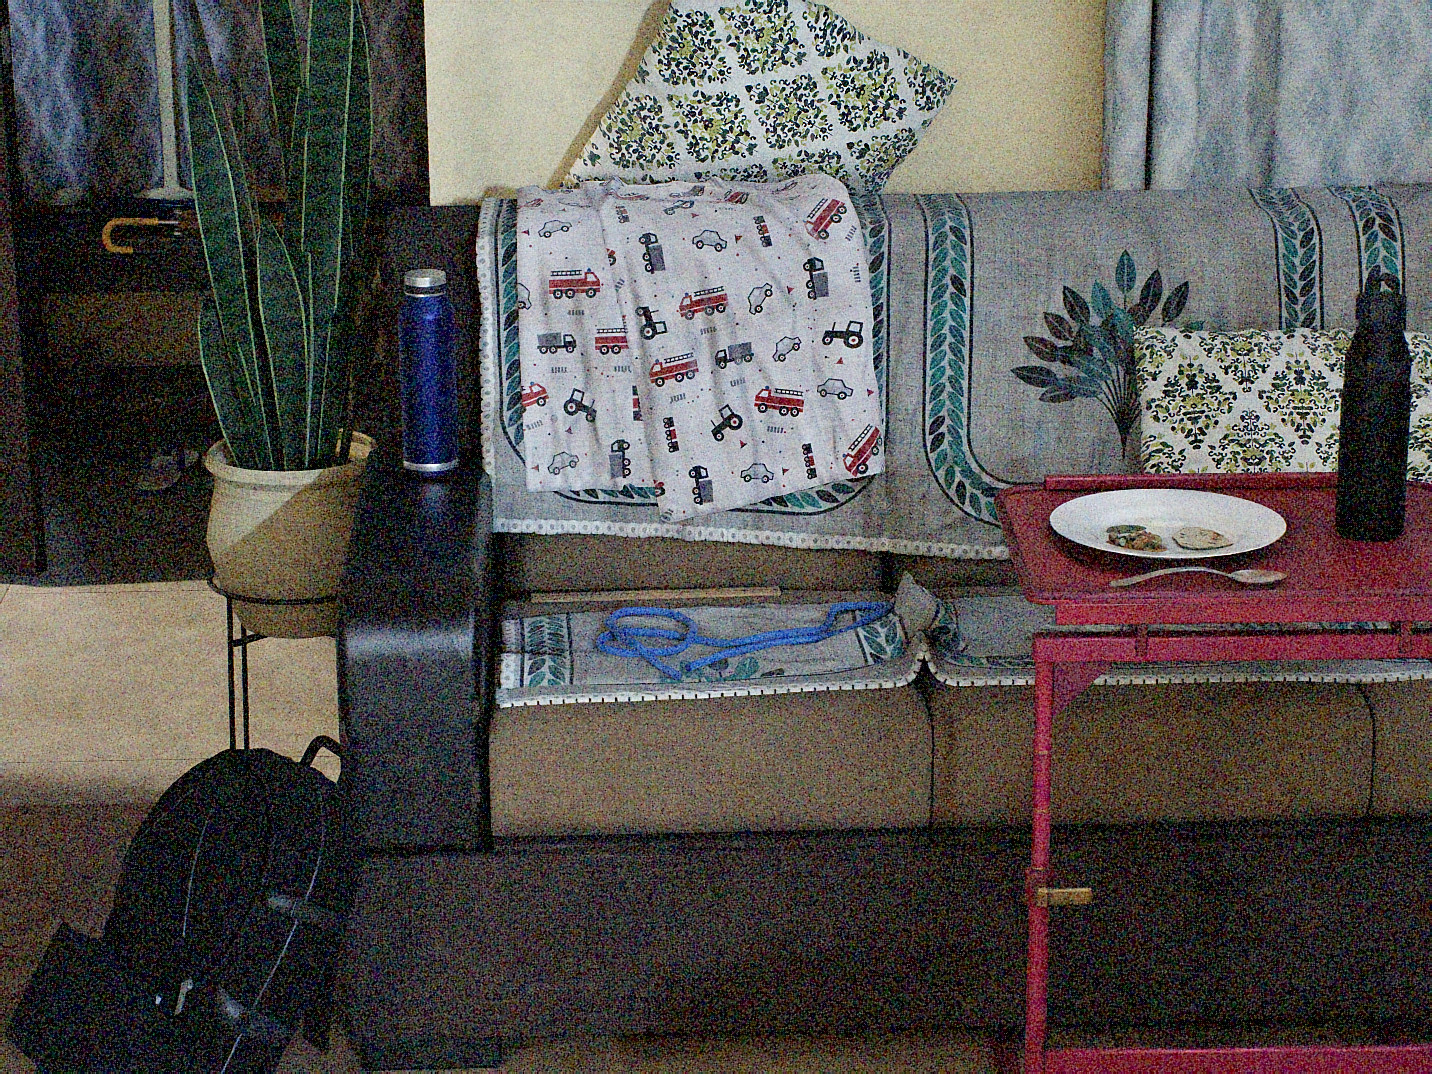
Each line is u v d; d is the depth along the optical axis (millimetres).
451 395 4076
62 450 6420
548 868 3748
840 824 3759
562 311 4126
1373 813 3786
